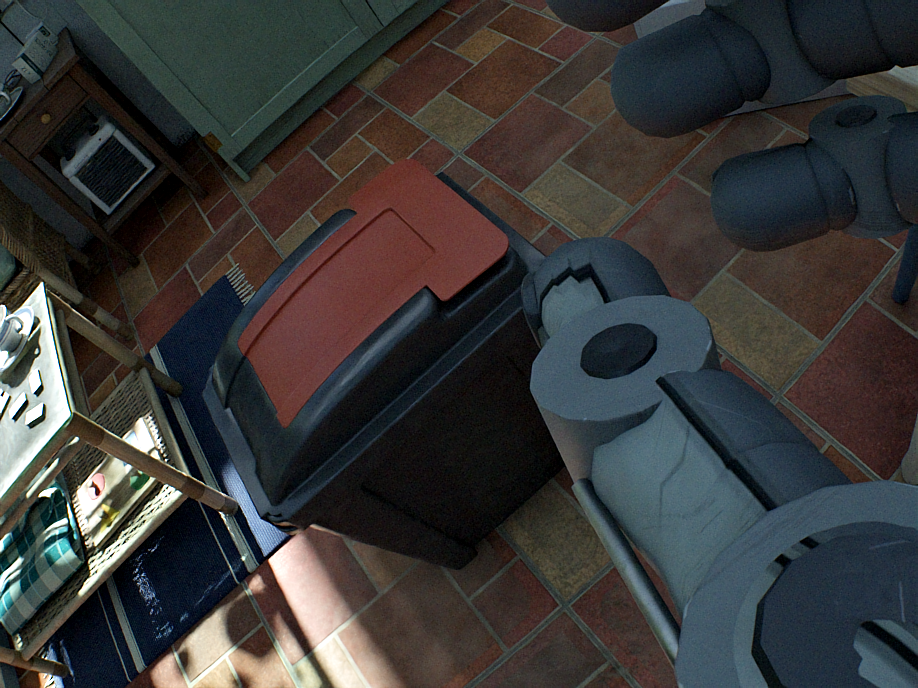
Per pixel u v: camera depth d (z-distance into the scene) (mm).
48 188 1684
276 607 1227
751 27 83
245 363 850
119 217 1875
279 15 1685
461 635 1068
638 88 91
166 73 1596
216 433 1493
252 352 846
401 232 817
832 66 80
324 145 1855
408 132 1730
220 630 1249
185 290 1807
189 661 1241
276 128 1925
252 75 1743
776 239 95
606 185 1390
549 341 74
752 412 55
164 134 2158
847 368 1014
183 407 1579
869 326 1028
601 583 1022
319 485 761
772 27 81
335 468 763
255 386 825
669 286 1222
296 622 1195
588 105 1522
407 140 1715
